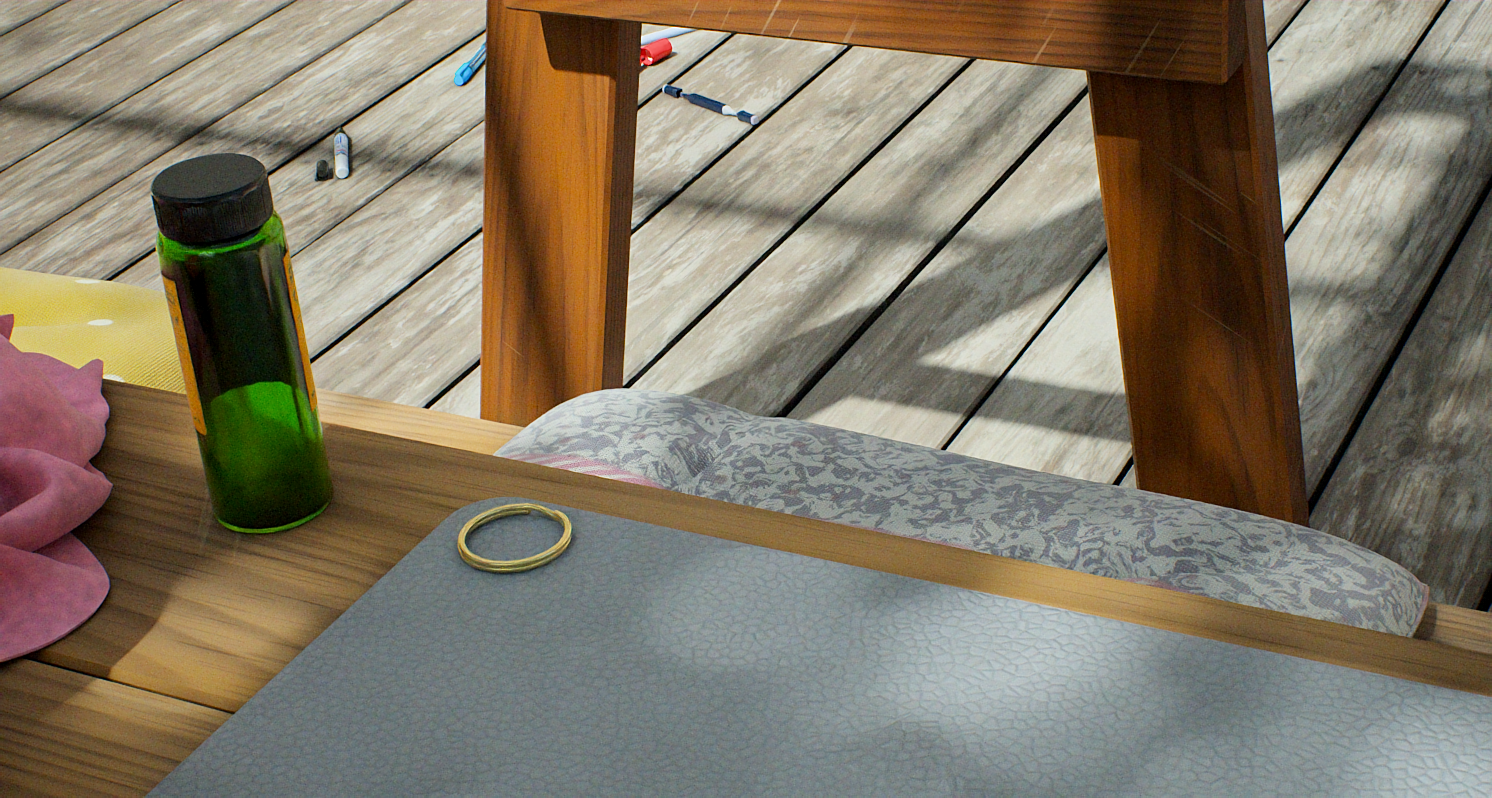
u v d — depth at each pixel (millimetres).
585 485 683
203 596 649
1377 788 536
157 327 1343
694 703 583
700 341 2363
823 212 2596
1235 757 549
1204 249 1689
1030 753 556
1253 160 1642
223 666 620
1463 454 2072
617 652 604
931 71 2915
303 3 3313
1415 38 2884
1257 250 1671
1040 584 622
